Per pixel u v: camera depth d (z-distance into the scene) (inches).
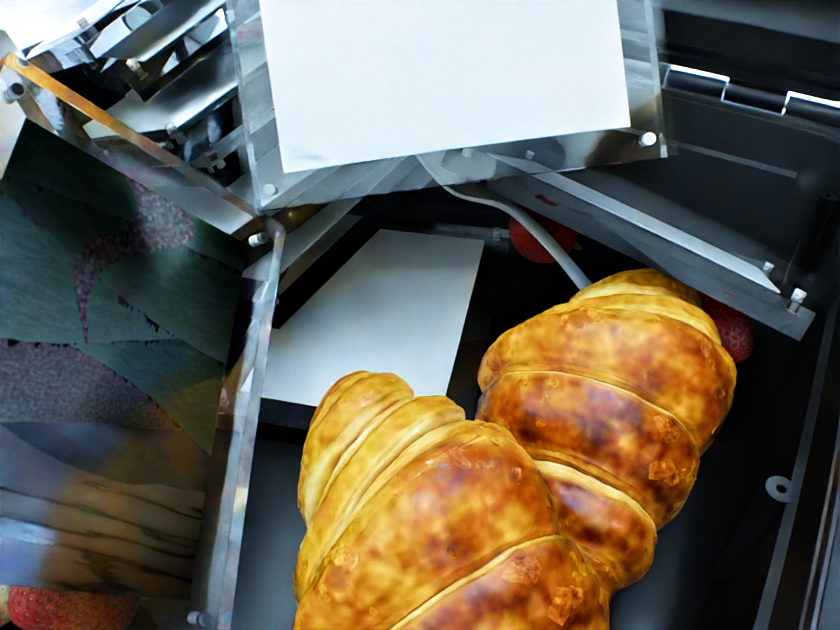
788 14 12.11
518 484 6.46
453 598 5.95
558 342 8.58
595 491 7.85
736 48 12.05
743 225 13.15
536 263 14.17
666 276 10.20
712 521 9.43
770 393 10.97
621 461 7.89
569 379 8.35
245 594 8.93
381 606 6.05
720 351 8.33
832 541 5.59
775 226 12.78
